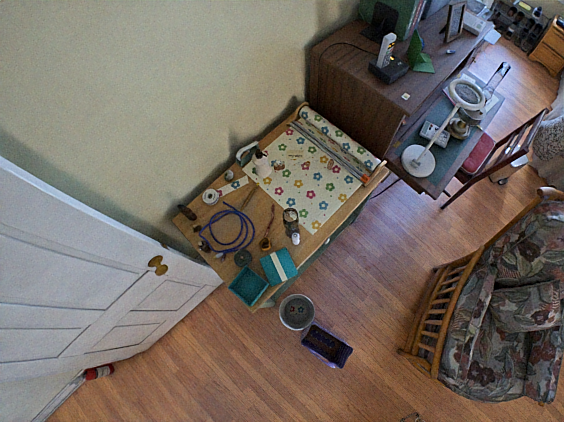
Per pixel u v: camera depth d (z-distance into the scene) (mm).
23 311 569
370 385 1521
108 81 592
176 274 1163
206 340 1688
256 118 1198
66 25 423
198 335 1702
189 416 1516
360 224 1885
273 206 1152
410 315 1649
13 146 491
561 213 820
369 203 1932
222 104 975
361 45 1039
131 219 1019
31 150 537
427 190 1159
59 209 489
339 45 1045
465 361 986
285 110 1329
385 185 1971
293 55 1063
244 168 1235
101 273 752
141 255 851
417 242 1809
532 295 953
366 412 1463
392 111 977
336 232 1685
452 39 1028
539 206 910
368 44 1039
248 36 825
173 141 919
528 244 929
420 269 1745
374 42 1043
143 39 583
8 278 475
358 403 1488
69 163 652
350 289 1741
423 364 1176
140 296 1050
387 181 1980
